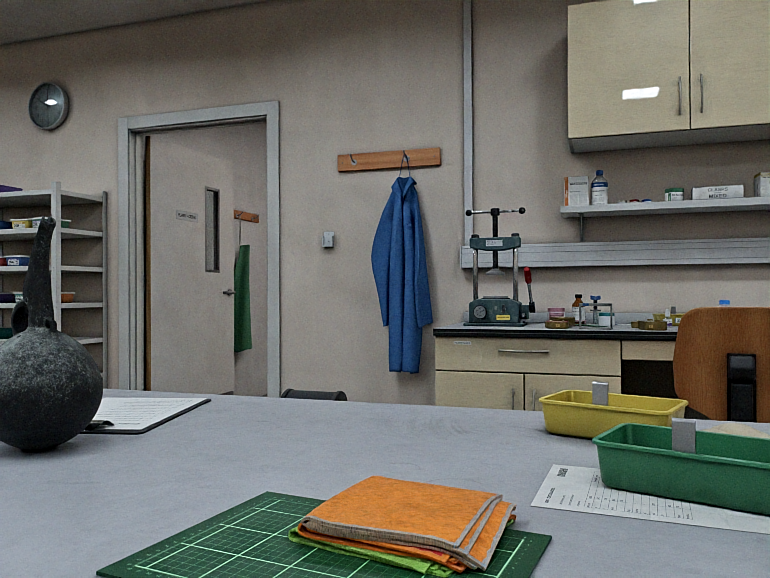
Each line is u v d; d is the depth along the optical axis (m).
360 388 3.574
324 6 3.653
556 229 3.247
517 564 0.506
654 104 2.807
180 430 1.023
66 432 0.880
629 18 2.841
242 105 3.800
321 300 3.651
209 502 0.670
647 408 0.996
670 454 0.659
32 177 4.317
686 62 2.768
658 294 3.097
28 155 4.329
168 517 0.626
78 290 4.192
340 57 3.621
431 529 0.512
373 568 0.500
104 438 0.969
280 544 0.548
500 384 2.701
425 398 3.457
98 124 4.147
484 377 2.722
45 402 0.844
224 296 4.936
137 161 4.108
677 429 0.662
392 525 0.522
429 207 3.455
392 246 3.383
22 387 0.836
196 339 4.611
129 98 4.072
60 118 4.192
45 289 0.907
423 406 1.227
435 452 0.875
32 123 4.319
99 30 4.148
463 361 2.751
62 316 4.232
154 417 1.108
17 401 0.833
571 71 2.917
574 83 2.913
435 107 3.447
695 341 1.976
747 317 1.895
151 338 4.174
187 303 4.519
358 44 3.587
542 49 3.273
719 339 1.938
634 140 2.962
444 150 3.430
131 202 4.071
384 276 3.411
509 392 2.689
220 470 0.791
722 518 0.614
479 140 3.372
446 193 3.426
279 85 3.740
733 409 1.895
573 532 0.582
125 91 4.082
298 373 3.694
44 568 0.511
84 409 0.887
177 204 4.425
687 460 0.653
